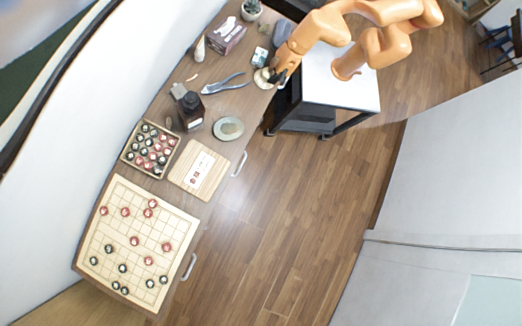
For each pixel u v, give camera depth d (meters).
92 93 0.471
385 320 1.293
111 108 0.601
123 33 0.462
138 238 0.756
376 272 1.593
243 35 0.961
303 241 1.762
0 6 0.194
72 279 0.738
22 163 0.311
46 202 0.435
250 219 1.681
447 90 2.490
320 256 1.780
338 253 1.824
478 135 1.309
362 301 1.554
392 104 2.190
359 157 1.997
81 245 0.697
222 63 0.941
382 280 1.504
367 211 1.946
